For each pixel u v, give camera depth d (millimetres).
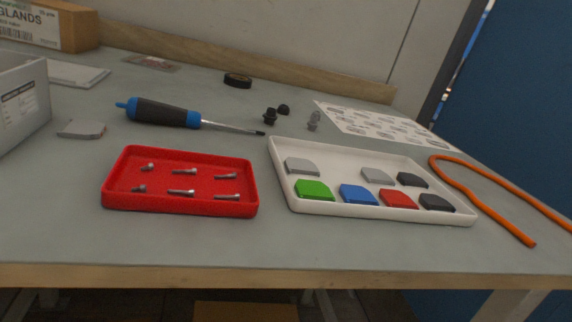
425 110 1023
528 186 732
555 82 704
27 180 252
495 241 358
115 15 723
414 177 441
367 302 1282
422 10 862
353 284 266
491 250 338
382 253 284
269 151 416
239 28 791
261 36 811
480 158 863
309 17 812
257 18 788
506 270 310
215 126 456
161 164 320
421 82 972
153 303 1105
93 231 222
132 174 291
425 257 296
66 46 592
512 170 773
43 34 579
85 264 199
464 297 858
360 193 358
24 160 274
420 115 1029
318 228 294
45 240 205
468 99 925
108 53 675
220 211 267
